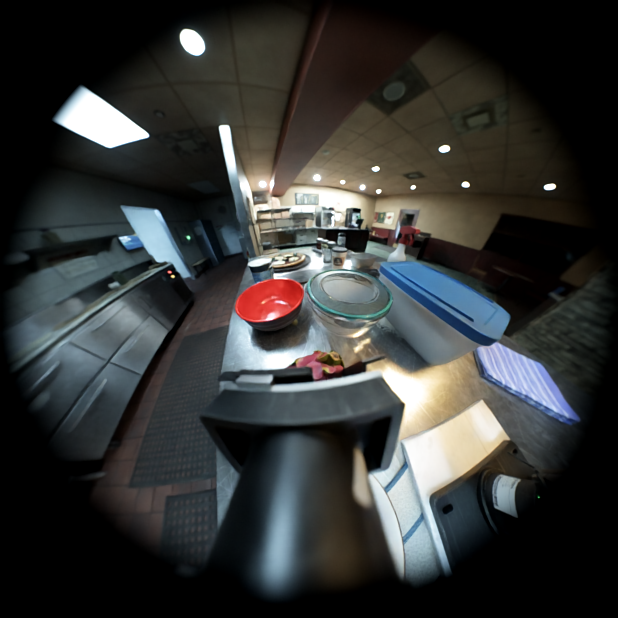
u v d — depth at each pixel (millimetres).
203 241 3074
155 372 734
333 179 3392
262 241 2370
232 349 225
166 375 741
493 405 81
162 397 577
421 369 169
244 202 1376
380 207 5341
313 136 892
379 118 785
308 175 3043
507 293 1705
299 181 3566
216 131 691
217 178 1830
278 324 224
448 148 880
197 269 2911
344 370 119
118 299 532
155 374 720
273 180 2266
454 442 66
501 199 1264
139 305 723
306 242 4935
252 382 51
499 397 84
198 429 483
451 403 110
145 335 723
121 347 474
